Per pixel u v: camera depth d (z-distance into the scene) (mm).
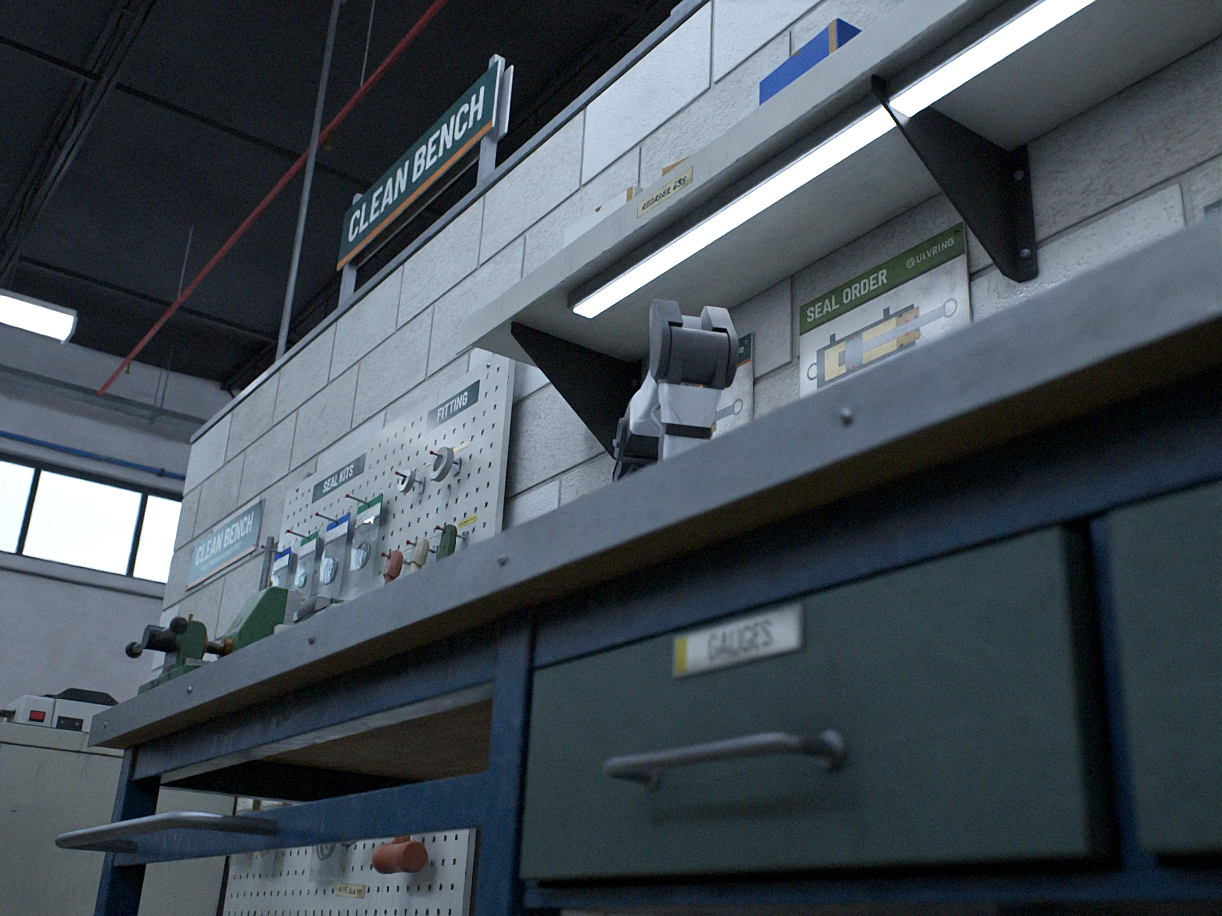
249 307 8287
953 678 590
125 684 8483
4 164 6894
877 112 1453
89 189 7084
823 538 710
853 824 617
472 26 5680
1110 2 1317
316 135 4373
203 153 6661
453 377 2756
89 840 1418
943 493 645
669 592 815
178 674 1496
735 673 717
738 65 2137
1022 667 560
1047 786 535
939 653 601
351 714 1168
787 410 691
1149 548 524
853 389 652
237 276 7900
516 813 892
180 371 9271
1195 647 497
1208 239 504
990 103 1476
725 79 2155
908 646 617
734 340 1451
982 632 583
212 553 3853
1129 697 514
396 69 5957
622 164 2374
